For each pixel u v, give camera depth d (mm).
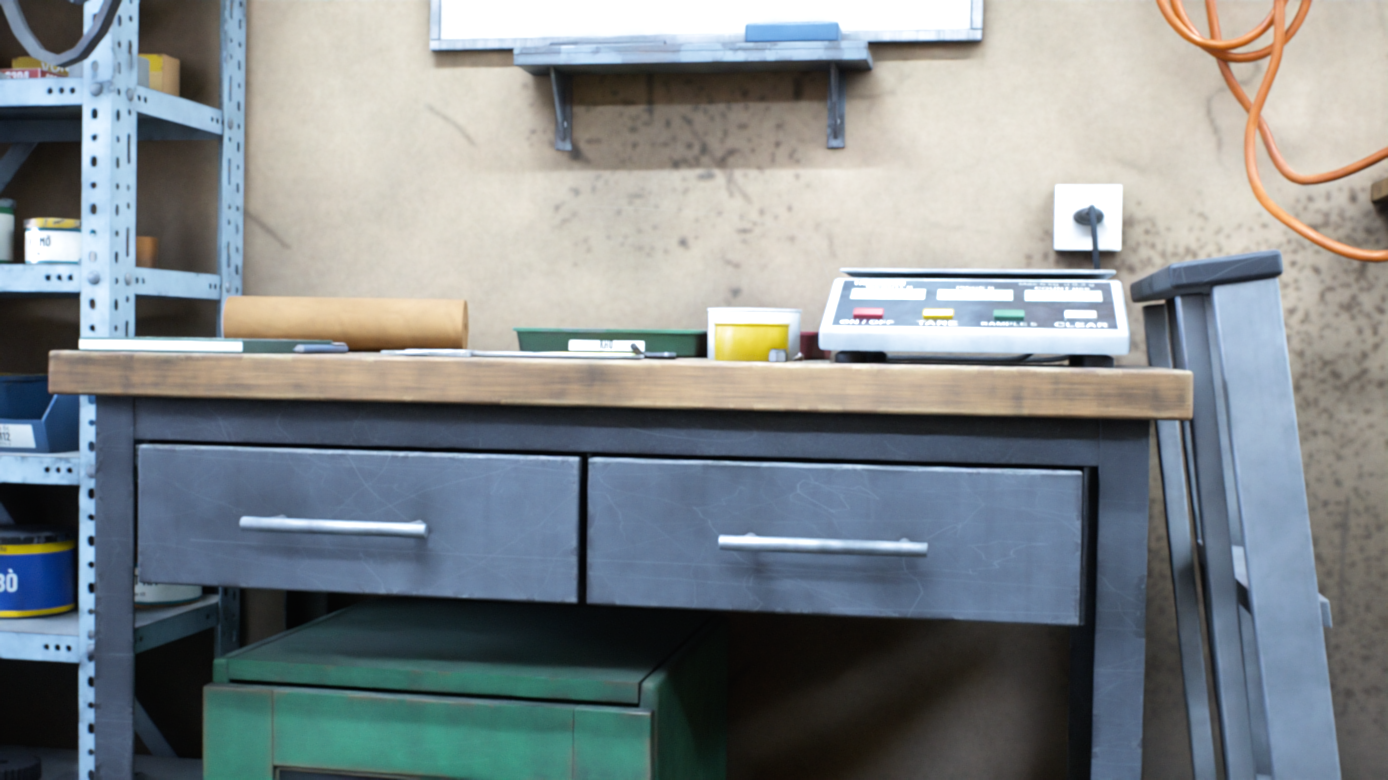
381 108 1955
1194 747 1669
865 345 1390
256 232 1987
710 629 1736
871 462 1761
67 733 2049
